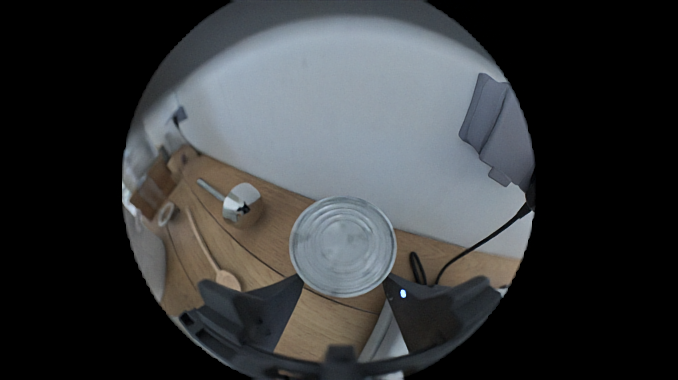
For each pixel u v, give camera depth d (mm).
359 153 154
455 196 124
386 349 54
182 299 87
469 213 125
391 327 77
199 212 236
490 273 101
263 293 55
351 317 125
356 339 99
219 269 152
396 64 70
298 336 103
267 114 164
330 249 94
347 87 104
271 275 167
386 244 94
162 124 384
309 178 232
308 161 202
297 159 209
